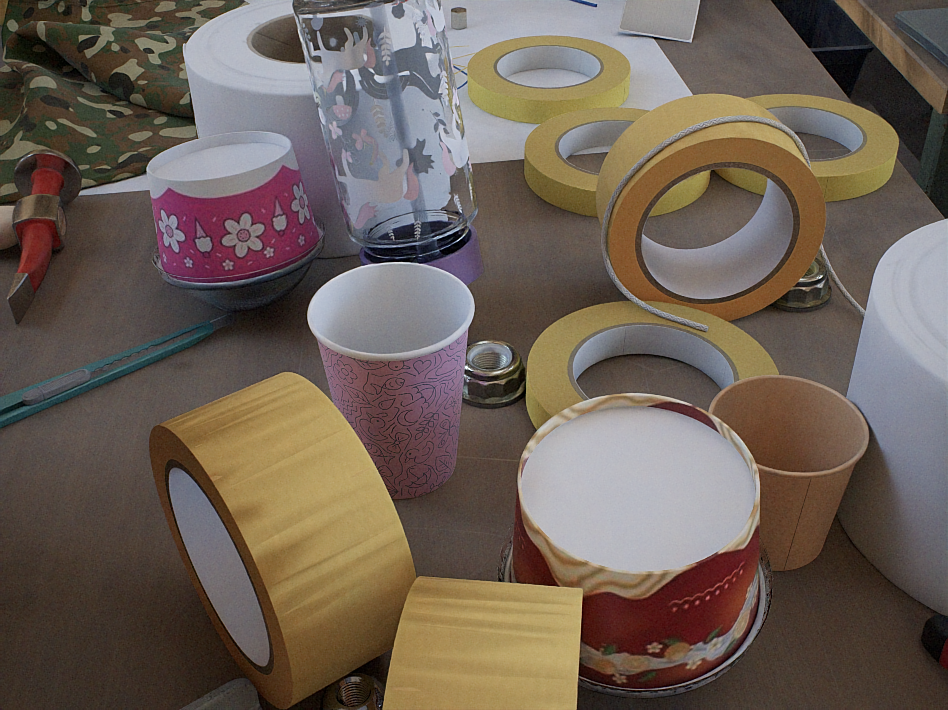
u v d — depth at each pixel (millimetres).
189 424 391
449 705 298
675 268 627
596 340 577
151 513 510
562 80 876
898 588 466
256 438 382
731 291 608
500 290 647
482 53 875
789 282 603
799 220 581
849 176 710
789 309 623
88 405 572
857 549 484
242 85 625
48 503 517
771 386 483
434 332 520
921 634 440
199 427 388
